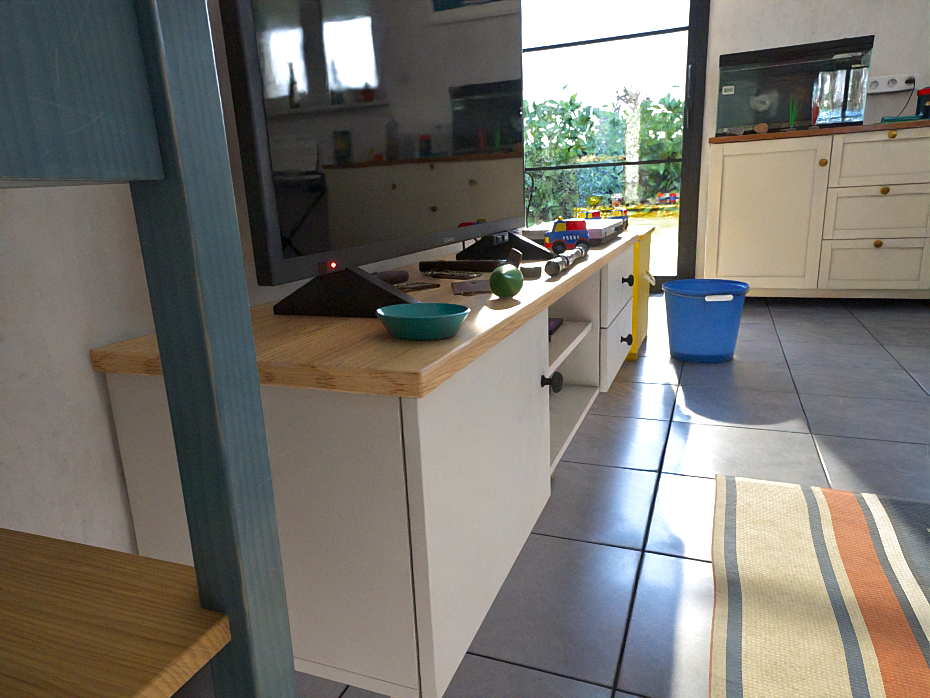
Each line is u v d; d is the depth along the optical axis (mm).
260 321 827
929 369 2083
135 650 348
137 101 295
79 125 270
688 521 1219
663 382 2064
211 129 324
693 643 902
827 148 2884
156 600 390
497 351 793
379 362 599
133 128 294
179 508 735
